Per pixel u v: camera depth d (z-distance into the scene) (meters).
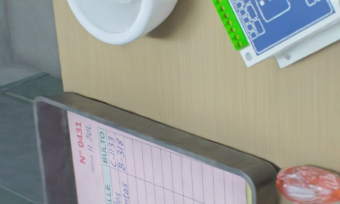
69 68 0.687
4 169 1.571
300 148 0.520
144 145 0.632
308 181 0.497
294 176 0.505
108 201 0.695
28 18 2.158
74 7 0.568
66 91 0.691
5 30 2.242
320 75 0.490
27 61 2.229
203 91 0.572
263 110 0.534
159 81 0.604
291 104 0.514
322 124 0.501
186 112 0.592
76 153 0.709
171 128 0.601
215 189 0.586
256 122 0.542
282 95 0.518
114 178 0.677
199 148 0.562
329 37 0.461
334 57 0.478
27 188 1.480
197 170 0.594
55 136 0.704
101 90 0.662
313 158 0.515
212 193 0.590
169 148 0.565
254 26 0.464
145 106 0.626
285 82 0.512
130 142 0.645
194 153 0.547
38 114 0.685
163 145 0.569
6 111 1.897
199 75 0.570
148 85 0.615
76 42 0.668
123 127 0.598
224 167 0.528
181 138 0.581
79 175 0.717
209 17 0.544
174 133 0.591
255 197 0.516
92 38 0.649
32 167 1.571
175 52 0.581
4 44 2.249
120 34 0.540
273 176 0.533
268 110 0.531
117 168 0.670
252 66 0.529
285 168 0.516
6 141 1.713
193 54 0.567
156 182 0.636
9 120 1.837
